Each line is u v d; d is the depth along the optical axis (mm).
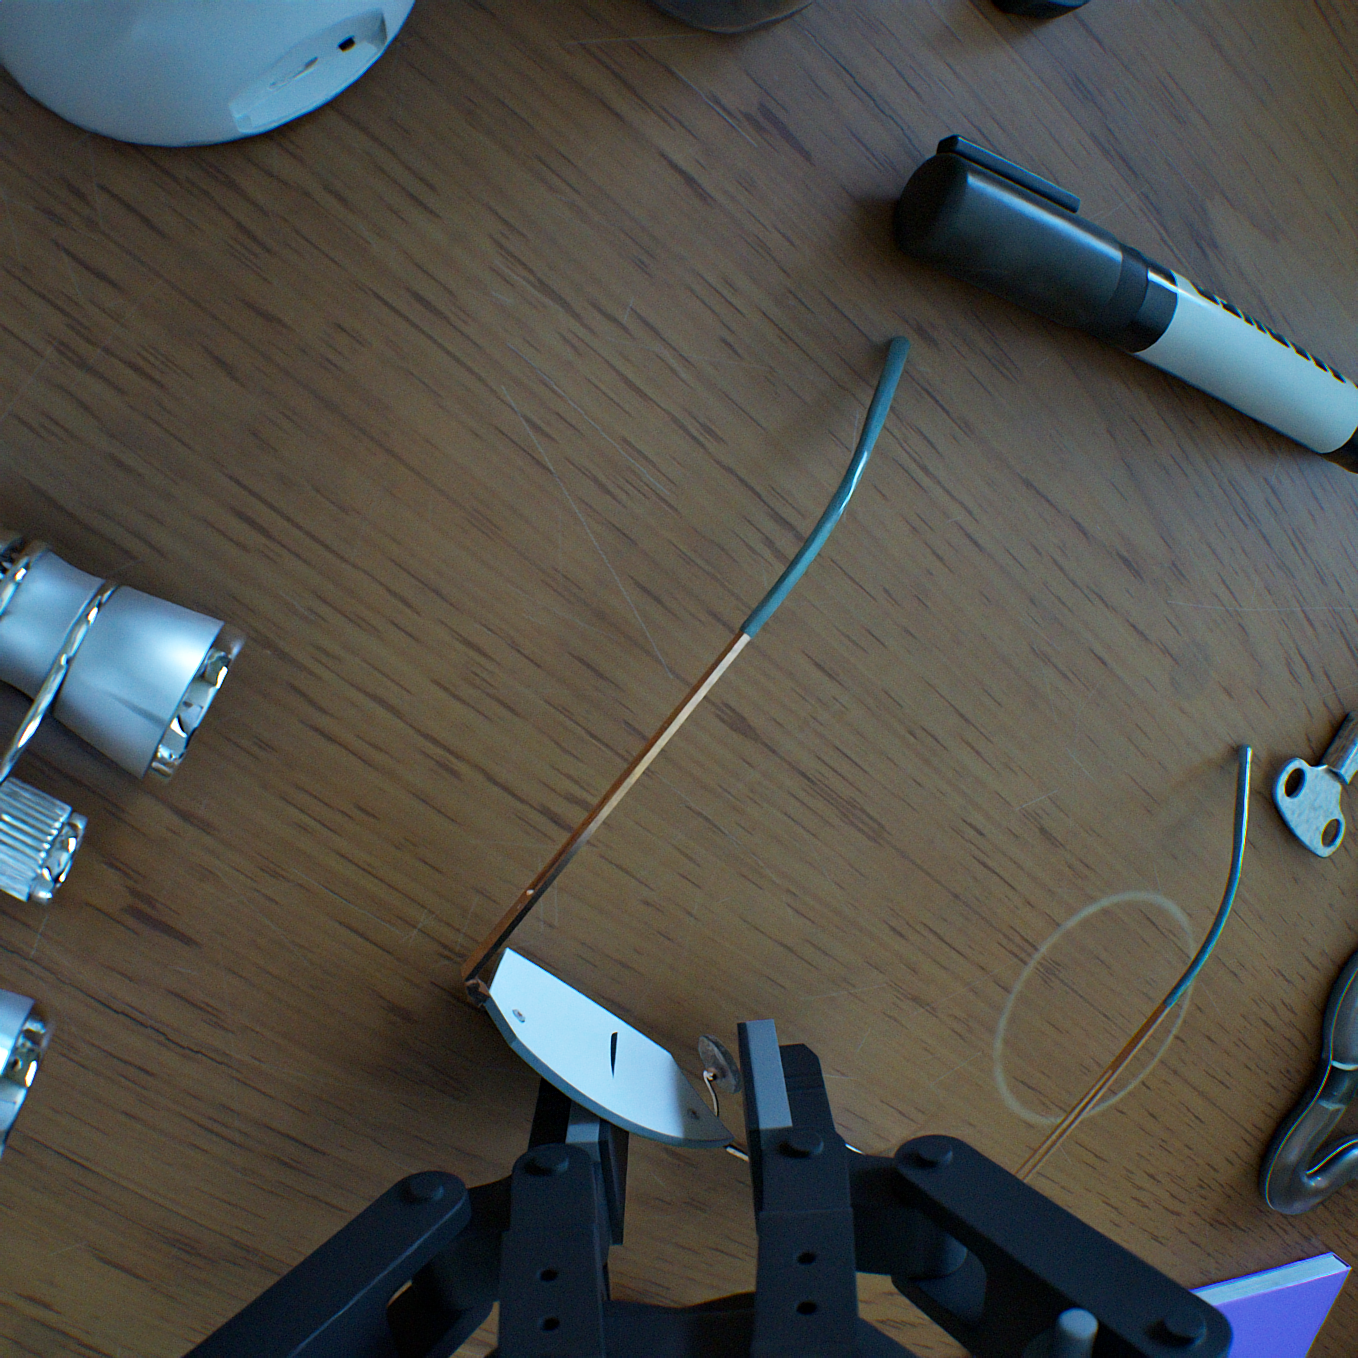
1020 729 217
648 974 203
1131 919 240
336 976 184
